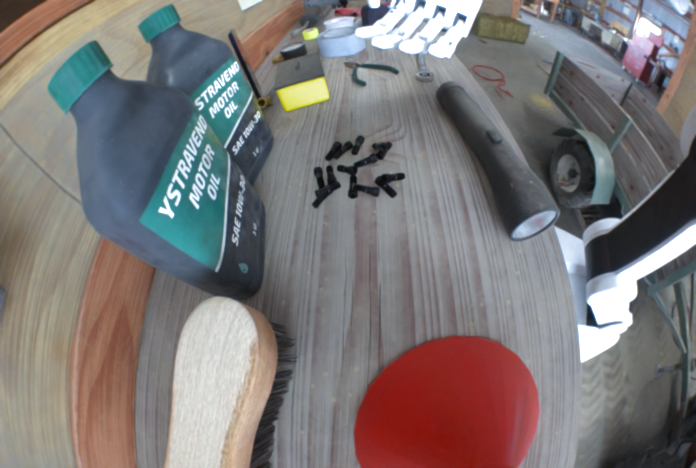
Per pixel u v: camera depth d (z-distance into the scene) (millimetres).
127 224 87
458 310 175
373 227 225
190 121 131
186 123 127
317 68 317
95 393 116
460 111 240
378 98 330
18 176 68
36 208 95
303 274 214
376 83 355
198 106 172
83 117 63
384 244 215
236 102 218
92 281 152
